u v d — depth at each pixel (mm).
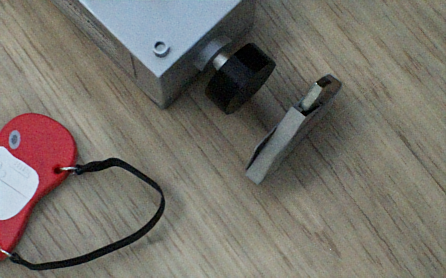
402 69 469
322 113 450
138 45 424
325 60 470
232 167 456
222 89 430
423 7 477
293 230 449
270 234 449
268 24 474
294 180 455
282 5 477
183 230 449
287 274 444
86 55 469
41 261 444
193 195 453
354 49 471
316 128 461
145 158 457
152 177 455
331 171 456
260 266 445
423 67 469
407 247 448
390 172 456
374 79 468
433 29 474
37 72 467
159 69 421
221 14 428
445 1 478
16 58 468
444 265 446
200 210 451
